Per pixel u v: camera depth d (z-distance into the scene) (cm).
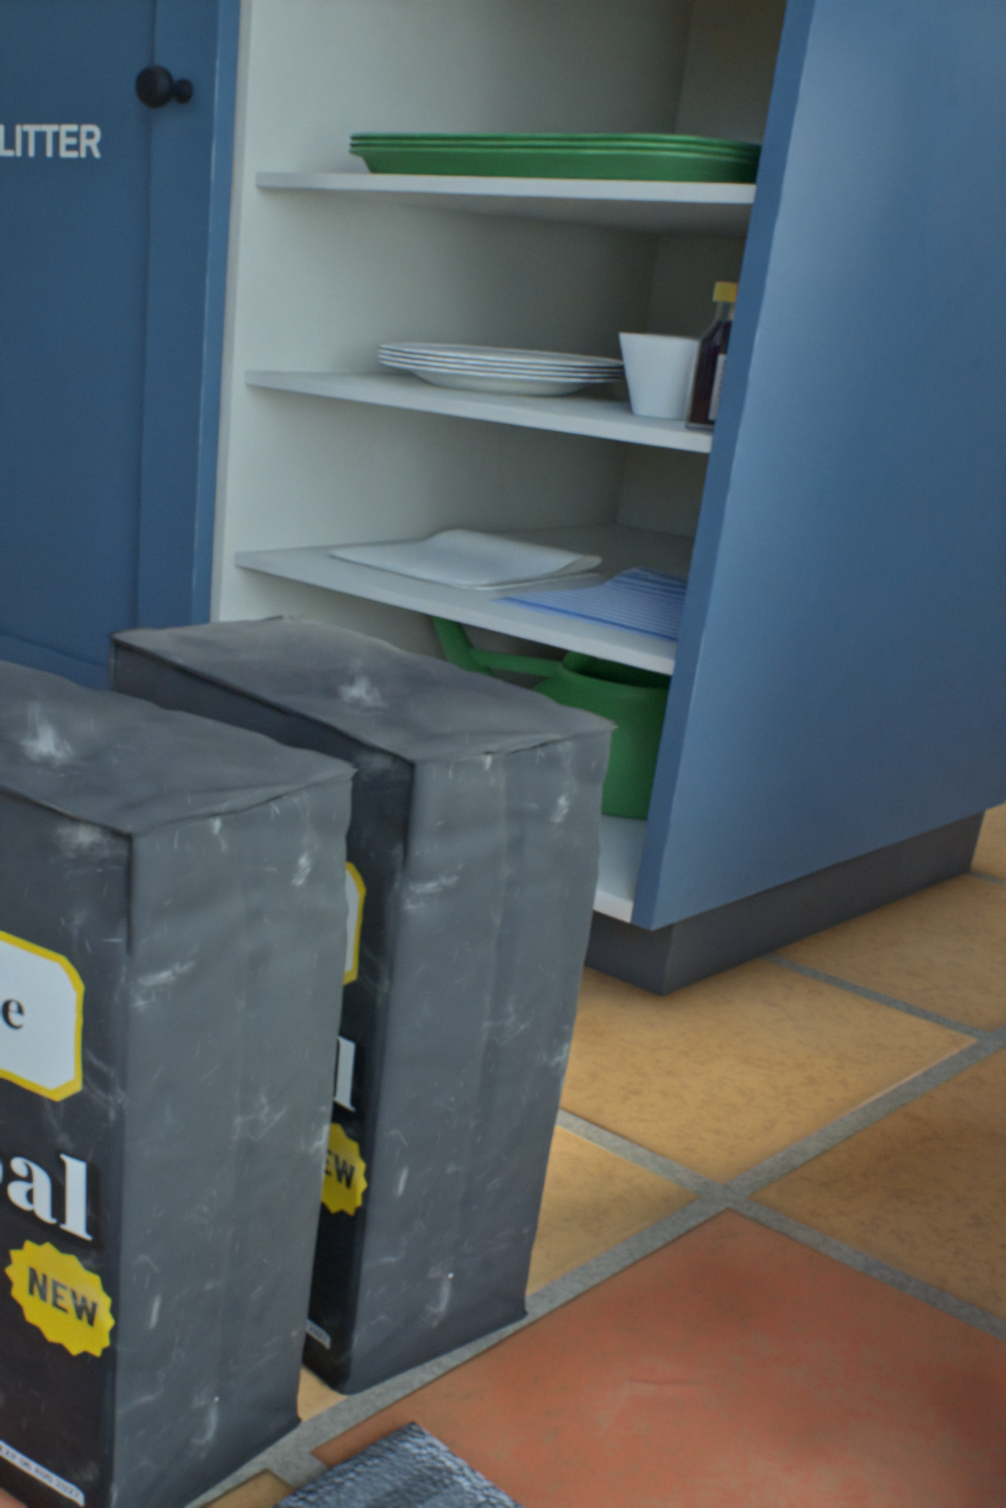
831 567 106.2
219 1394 62.5
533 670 131.9
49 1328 58.2
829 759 115.5
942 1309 80.1
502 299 138.2
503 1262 73.3
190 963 52.1
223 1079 55.4
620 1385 72.4
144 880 49.6
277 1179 59.8
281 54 114.3
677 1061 103.5
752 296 91.1
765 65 138.7
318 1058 59.5
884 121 92.7
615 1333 76.0
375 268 127.2
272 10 112.6
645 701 122.3
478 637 151.7
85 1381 57.8
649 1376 73.2
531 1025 67.3
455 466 141.4
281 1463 66.3
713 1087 100.5
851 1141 95.2
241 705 66.9
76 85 123.7
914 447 108.2
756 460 95.8
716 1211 87.1
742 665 102.8
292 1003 57.0
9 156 131.2
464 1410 70.1
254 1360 63.2
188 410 122.4
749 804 109.7
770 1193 89.0
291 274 121.7
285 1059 57.6
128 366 127.3
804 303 93.6
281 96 115.5
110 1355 56.7
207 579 127.6
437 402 109.8
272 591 131.6
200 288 118.4
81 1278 56.1
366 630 140.9
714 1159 92.1
